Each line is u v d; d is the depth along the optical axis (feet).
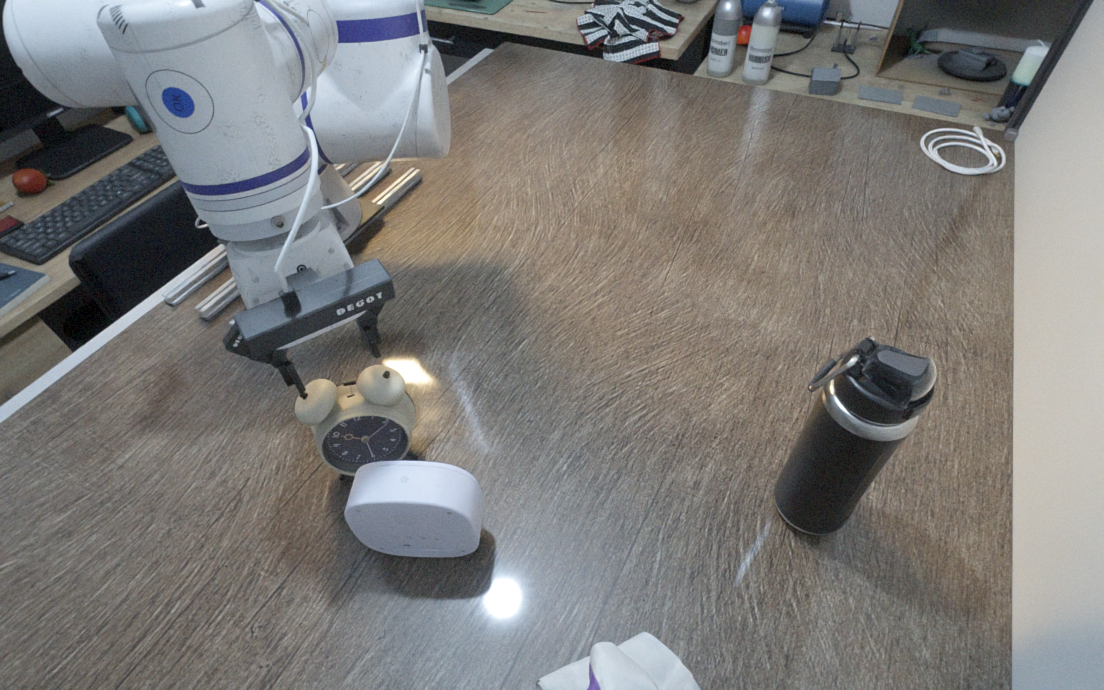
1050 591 1.794
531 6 5.675
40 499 2.351
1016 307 2.843
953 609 1.974
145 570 2.147
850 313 2.887
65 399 2.684
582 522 2.217
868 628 1.943
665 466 2.362
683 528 2.189
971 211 3.389
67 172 4.861
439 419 2.547
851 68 5.320
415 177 3.718
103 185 4.656
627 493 2.290
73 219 4.367
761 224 3.369
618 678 1.699
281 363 1.905
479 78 4.718
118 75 1.671
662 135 4.050
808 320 2.864
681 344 2.788
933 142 3.856
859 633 1.934
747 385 2.616
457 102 4.460
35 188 4.649
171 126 1.377
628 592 2.043
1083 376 2.034
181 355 2.840
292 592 2.079
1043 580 1.849
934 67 5.246
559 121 4.222
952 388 2.571
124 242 4.019
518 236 3.366
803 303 2.942
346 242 3.349
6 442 2.538
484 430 2.502
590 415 2.536
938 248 3.185
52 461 2.467
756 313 2.906
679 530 2.185
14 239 4.212
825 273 3.082
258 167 1.472
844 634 1.933
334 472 2.391
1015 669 1.831
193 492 2.351
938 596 2.002
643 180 3.698
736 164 3.785
